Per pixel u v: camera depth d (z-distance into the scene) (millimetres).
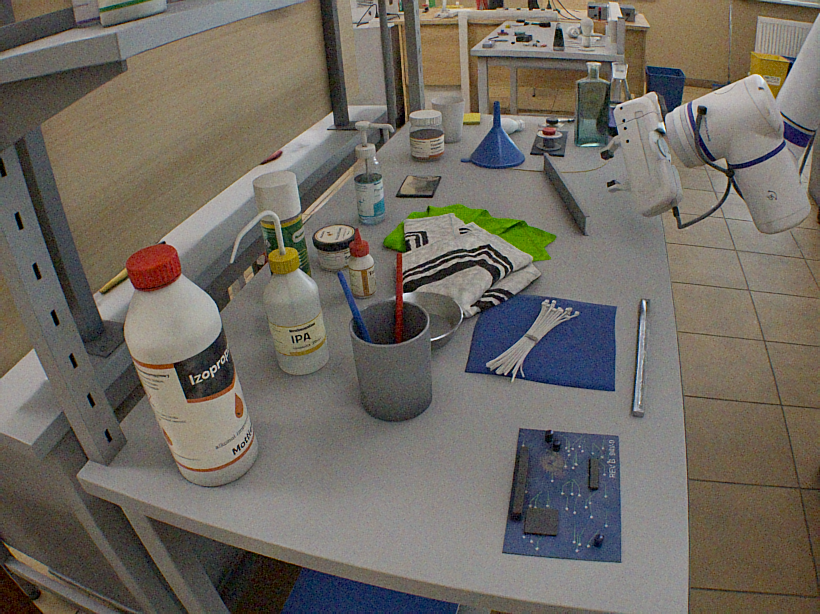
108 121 751
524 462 544
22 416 619
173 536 666
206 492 549
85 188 729
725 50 4619
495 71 3669
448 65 3736
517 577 454
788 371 1705
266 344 751
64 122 673
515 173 1178
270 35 1121
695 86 4881
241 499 541
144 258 465
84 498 675
